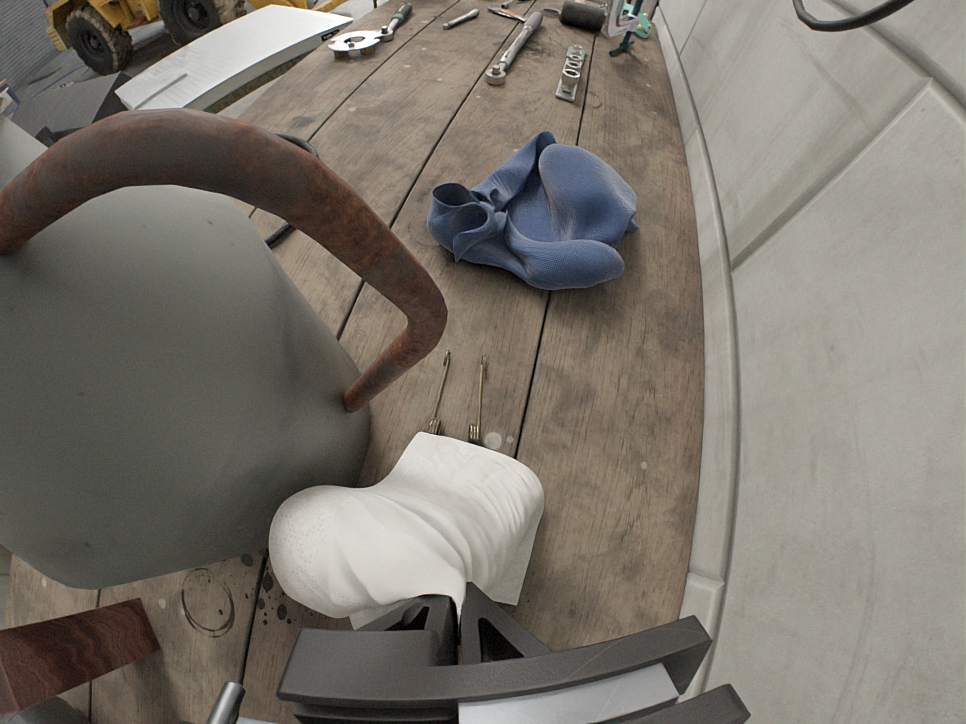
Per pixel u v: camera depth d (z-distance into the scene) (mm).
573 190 304
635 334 325
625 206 300
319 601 105
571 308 326
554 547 250
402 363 140
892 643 79
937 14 68
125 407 66
